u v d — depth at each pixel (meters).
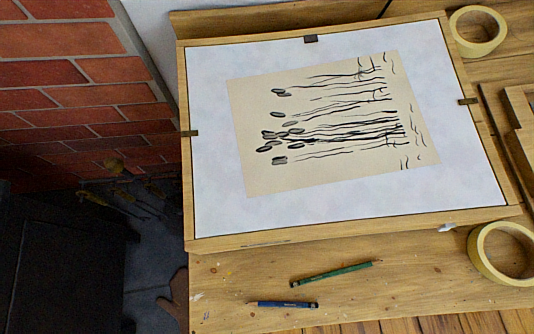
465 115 0.472
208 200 0.427
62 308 0.765
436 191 0.434
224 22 0.605
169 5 0.604
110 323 0.975
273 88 0.486
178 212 1.054
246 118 0.469
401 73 0.495
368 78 0.492
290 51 0.509
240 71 0.497
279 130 0.463
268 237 0.410
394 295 0.488
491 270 0.479
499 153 0.565
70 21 0.555
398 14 0.649
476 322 1.195
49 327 0.720
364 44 0.514
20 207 0.672
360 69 0.498
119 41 0.601
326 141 0.457
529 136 0.550
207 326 0.472
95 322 0.896
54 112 0.798
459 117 0.471
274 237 0.411
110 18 0.555
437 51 0.508
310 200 0.428
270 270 0.497
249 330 0.470
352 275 0.496
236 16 0.595
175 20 0.590
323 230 0.414
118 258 1.063
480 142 0.458
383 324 1.186
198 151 0.451
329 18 0.630
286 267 0.499
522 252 0.512
